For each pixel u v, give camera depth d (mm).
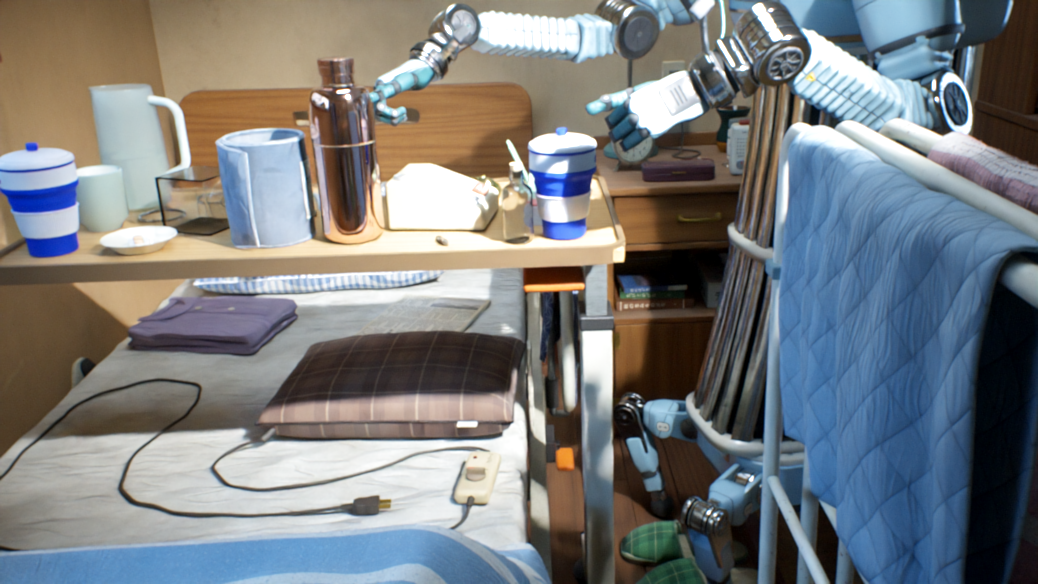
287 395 1500
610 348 1396
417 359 1554
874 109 1139
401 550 960
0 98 1701
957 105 1215
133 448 1511
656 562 1806
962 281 568
